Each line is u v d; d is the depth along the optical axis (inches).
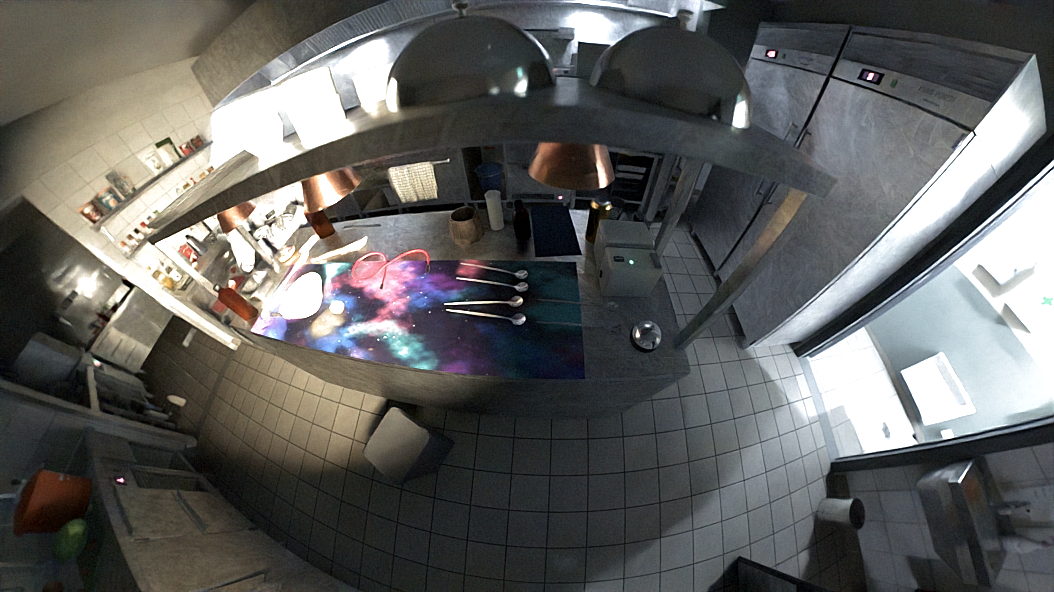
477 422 48.79
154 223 8.37
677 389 50.43
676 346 21.06
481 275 27.95
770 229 9.75
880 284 23.62
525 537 33.16
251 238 27.44
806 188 6.44
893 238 14.56
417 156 73.67
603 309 24.65
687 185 19.23
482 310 25.02
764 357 51.78
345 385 43.27
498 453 44.55
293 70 50.92
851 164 18.15
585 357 21.57
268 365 54.15
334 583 18.49
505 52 6.93
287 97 7.16
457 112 6.57
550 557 30.23
